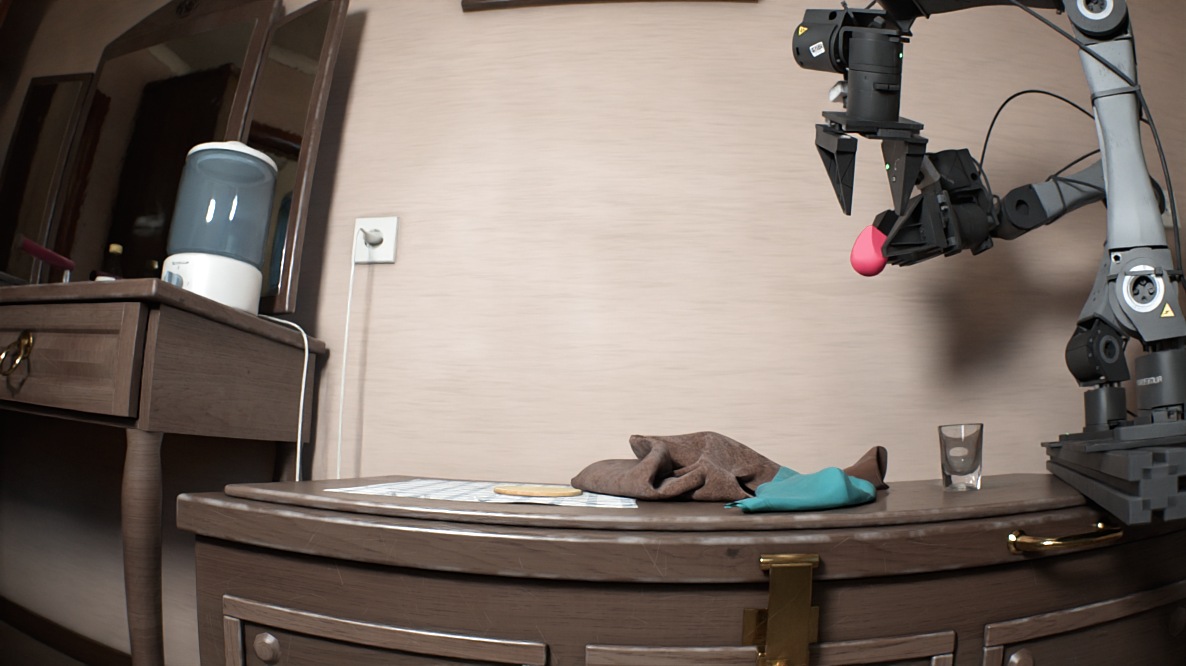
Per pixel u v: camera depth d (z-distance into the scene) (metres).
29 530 1.103
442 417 1.054
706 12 1.158
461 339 1.077
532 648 0.453
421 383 1.070
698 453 0.746
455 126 1.161
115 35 1.366
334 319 1.110
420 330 1.088
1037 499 0.457
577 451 1.020
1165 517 0.236
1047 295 0.980
